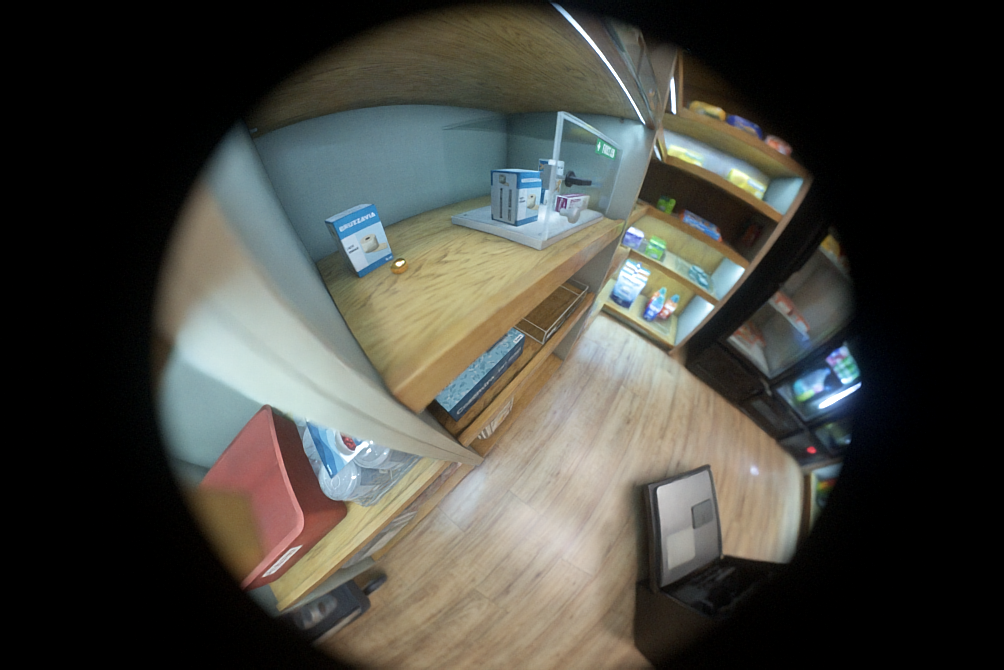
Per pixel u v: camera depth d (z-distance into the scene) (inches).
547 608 14.61
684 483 20.69
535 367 17.05
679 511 18.18
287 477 6.22
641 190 32.73
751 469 22.47
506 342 15.26
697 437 29.78
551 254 9.55
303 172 5.90
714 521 15.53
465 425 14.02
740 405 31.30
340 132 5.78
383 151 8.87
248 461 7.28
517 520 23.88
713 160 16.77
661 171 26.36
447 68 3.52
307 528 5.53
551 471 28.54
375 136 7.61
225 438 7.01
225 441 7.00
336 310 6.37
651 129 7.44
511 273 8.25
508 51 2.54
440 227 12.08
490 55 2.81
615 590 15.22
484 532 22.63
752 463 23.23
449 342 5.34
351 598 9.43
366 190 10.13
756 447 25.24
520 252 9.53
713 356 32.63
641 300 50.16
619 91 4.29
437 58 2.64
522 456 30.09
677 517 17.69
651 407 34.73
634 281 41.01
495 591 16.69
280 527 6.64
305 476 7.95
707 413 32.78
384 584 15.27
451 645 9.77
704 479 20.33
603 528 22.26
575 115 9.82
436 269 8.48
